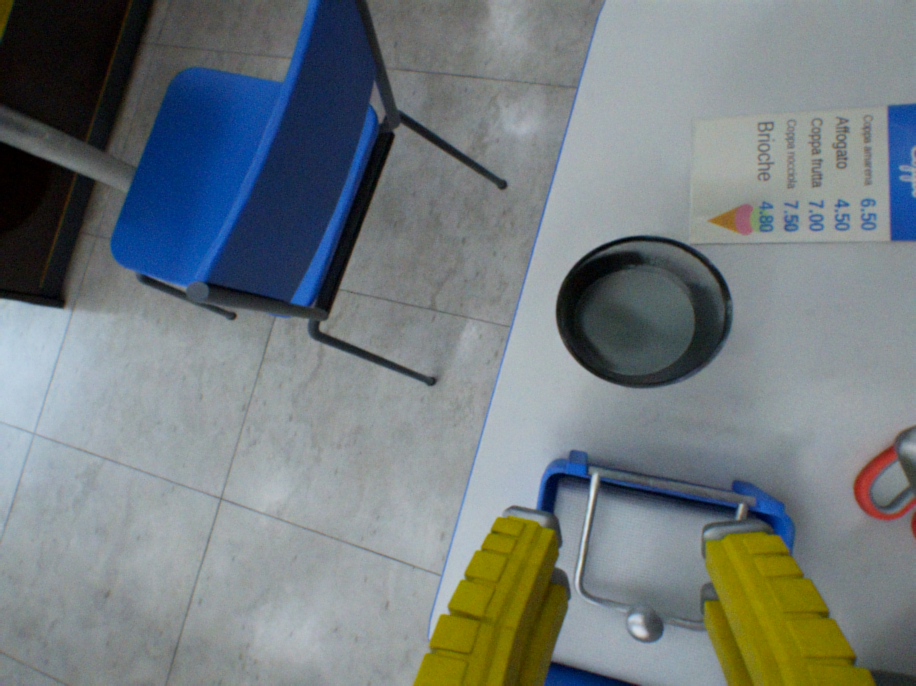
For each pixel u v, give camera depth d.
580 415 0.369
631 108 0.383
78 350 1.395
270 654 1.186
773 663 0.120
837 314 0.339
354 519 1.175
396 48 1.275
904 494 0.315
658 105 0.379
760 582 0.137
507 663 0.130
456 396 1.152
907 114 0.340
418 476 1.153
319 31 0.418
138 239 0.834
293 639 1.178
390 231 1.228
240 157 0.807
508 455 0.377
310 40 0.407
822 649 0.119
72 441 1.369
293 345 1.254
